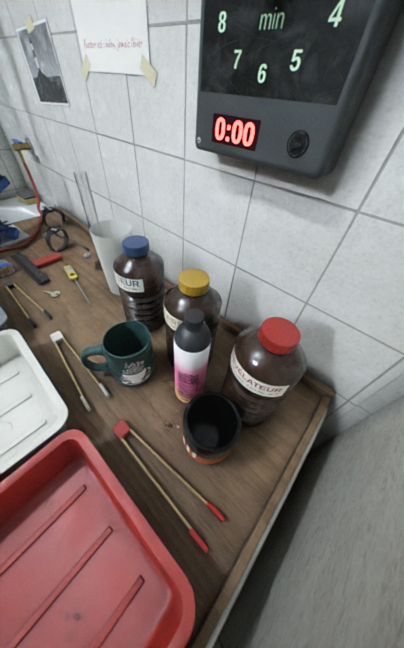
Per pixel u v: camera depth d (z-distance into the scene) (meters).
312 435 0.381
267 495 0.331
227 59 0.244
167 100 0.370
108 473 0.289
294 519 0.420
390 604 0.172
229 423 0.352
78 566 0.270
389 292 0.293
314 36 0.194
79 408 0.403
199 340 0.289
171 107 0.372
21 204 1.028
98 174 0.621
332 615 0.213
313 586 0.261
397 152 0.227
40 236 0.807
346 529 0.272
